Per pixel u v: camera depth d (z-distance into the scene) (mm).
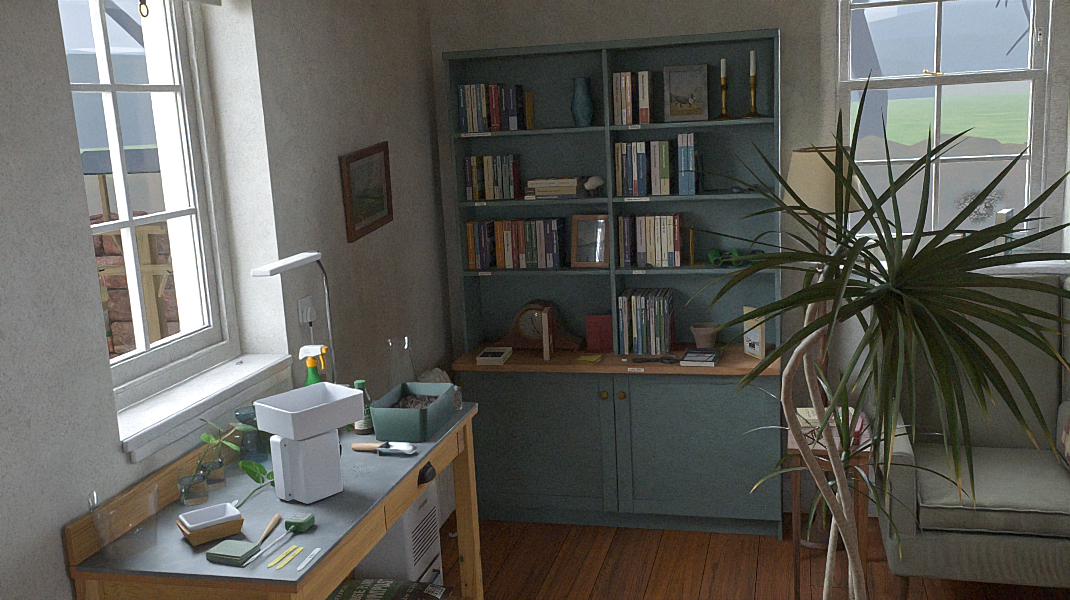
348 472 2596
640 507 4141
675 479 4089
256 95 2955
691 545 4044
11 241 2023
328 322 3141
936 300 1659
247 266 3073
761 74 3981
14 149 2033
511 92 4110
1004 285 1630
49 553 2124
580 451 4167
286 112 3095
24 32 2063
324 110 3342
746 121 3819
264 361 3022
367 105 3675
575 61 4150
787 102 4005
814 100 3979
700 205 4140
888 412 1747
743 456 4000
